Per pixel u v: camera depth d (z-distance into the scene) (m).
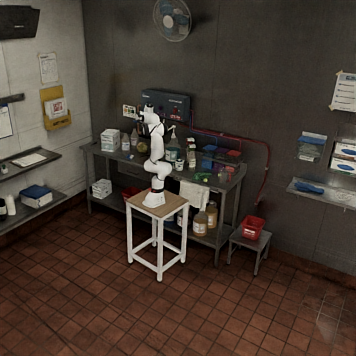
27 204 3.735
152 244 3.852
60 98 3.900
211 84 3.364
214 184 3.255
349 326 2.970
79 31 3.912
